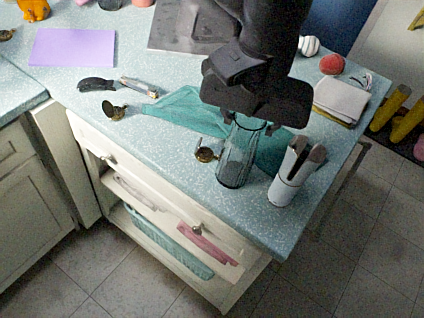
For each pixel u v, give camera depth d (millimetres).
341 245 1694
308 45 1048
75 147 1088
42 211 1202
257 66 467
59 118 953
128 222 1489
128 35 1044
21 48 951
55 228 1340
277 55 458
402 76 2154
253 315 1450
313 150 599
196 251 1150
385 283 1604
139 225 1411
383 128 2230
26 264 1303
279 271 1577
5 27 997
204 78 559
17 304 1368
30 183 1069
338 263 1636
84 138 978
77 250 1524
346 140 890
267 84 544
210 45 1036
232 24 1023
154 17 1089
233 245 820
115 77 927
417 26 1925
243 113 590
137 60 980
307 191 779
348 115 897
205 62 550
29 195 1091
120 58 976
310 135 885
